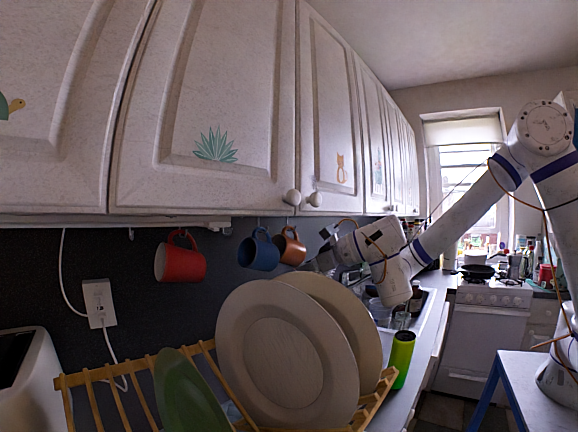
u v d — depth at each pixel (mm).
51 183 169
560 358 293
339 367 212
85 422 219
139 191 264
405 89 1858
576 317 242
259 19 411
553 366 312
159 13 242
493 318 903
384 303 577
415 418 934
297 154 524
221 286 720
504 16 690
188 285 628
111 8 184
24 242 281
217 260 712
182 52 294
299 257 669
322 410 212
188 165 328
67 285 354
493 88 1275
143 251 526
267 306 296
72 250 373
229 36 356
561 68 838
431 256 618
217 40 337
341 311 296
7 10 92
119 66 217
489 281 1030
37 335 224
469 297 1011
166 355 212
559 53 740
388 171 1046
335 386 210
